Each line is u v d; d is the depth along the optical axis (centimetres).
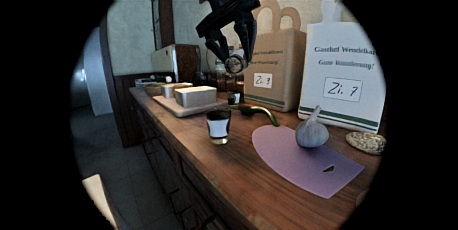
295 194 15.1
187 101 43.9
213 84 95.9
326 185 15.7
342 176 16.7
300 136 22.3
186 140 27.7
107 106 336.8
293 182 16.8
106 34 139.9
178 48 81.7
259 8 40.8
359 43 24.1
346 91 28.5
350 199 13.3
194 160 22.3
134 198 109.2
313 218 12.1
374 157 19.5
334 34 27.1
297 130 23.9
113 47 150.8
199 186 29.4
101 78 313.0
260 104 49.5
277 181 17.2
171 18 136.9
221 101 50.9
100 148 182.1
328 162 19.6
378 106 24.1
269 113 35.1
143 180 130.2
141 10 158.0
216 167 20.1
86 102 433.8
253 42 26.9
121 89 167.5
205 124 35.2
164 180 76.4
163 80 98.9
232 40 81.7
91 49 279.7
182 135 29.8
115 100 165.5
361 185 14.8
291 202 14.2
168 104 48.5
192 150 24.3
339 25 25.8
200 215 34.6
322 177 16.9
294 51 37.8
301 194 15.0
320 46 29.9
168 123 36.3
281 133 29.2
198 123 35.9
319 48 30.2
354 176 16.4
